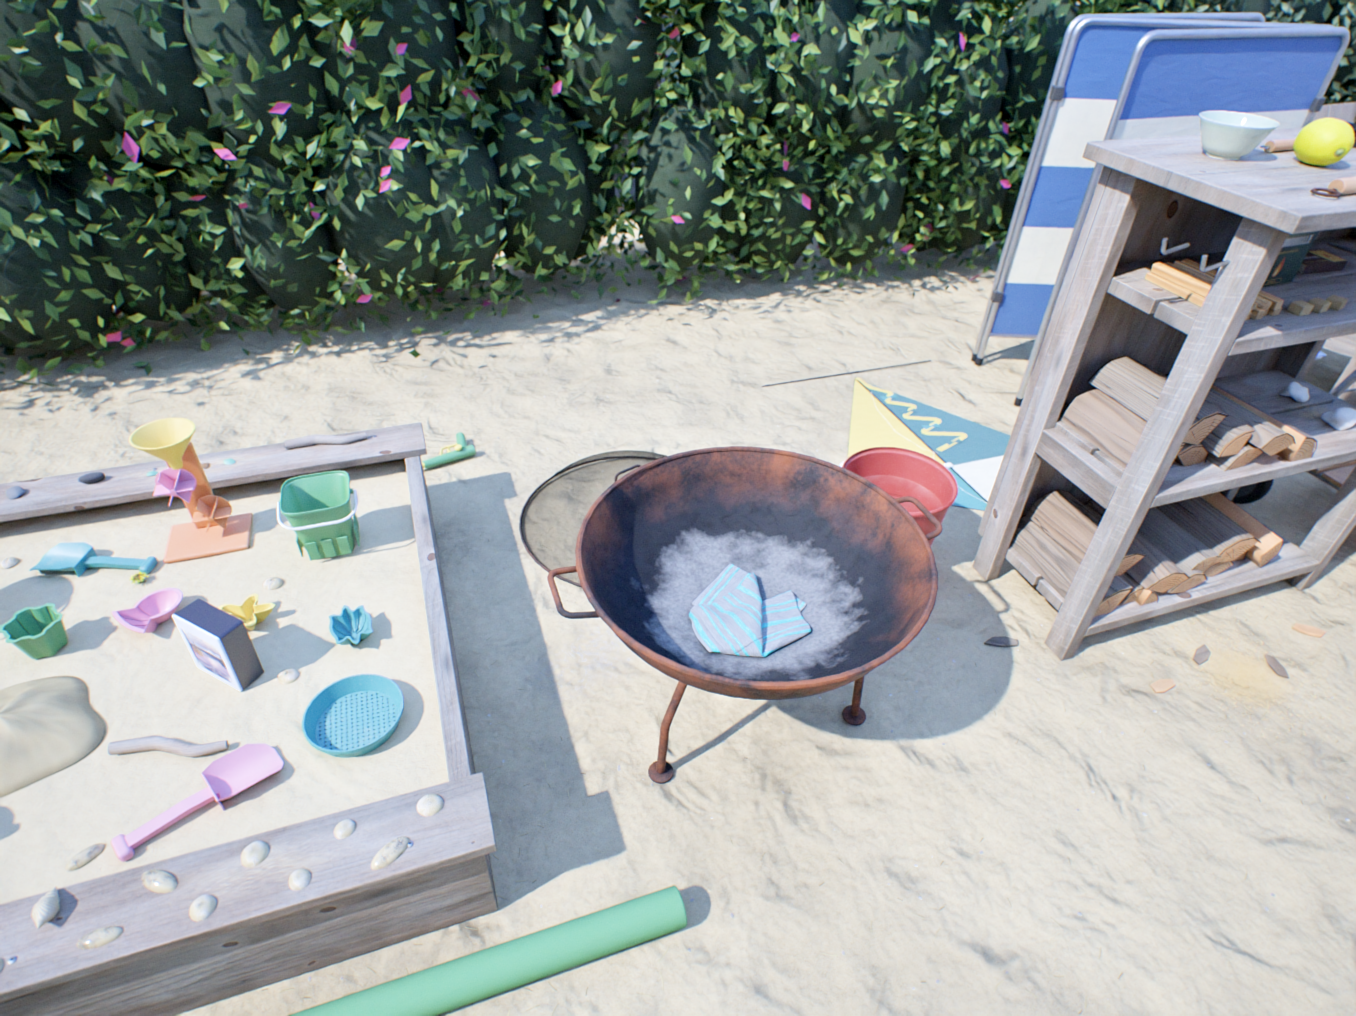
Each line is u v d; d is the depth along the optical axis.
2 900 1.150
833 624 1.485
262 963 1.183
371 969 1.251
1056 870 1.412
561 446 2.439
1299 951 1.316
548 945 1.222
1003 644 1.828
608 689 1.702
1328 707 1.723
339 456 1.938
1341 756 1.623
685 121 2.839
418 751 1.370
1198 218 1.584
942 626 1.882
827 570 1.593
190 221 2.583
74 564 1.704
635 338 3.042
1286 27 2.265
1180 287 1.459
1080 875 1.406
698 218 2.998
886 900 1.361
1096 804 1.521
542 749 1.578
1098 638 1.865
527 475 2.313
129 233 2.519
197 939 1.062
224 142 2.353
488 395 2.668
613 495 1.551
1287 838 1.475
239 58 2.231
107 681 1.466
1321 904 1.379
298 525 1.661
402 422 2.521
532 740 1.594
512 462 2.363
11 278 2.324
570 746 1.586
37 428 2.423
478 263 2.876
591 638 1.818
